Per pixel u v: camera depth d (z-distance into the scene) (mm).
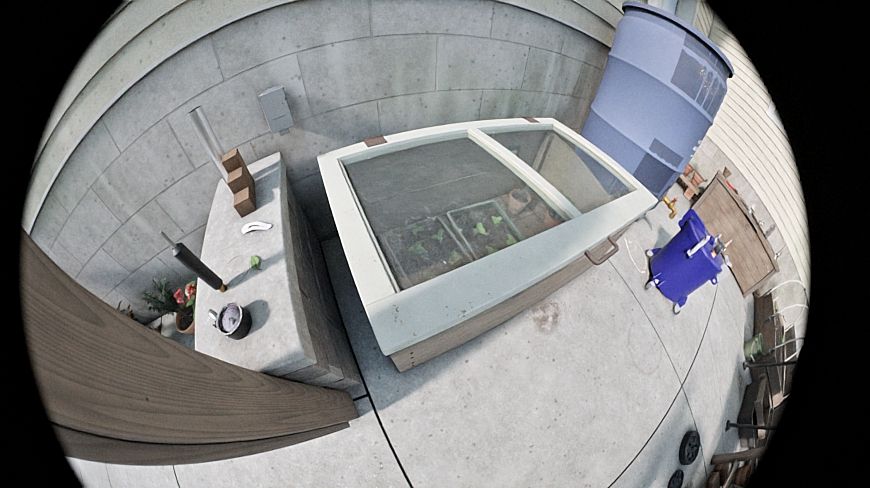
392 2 352
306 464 528
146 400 74
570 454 517
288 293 340
